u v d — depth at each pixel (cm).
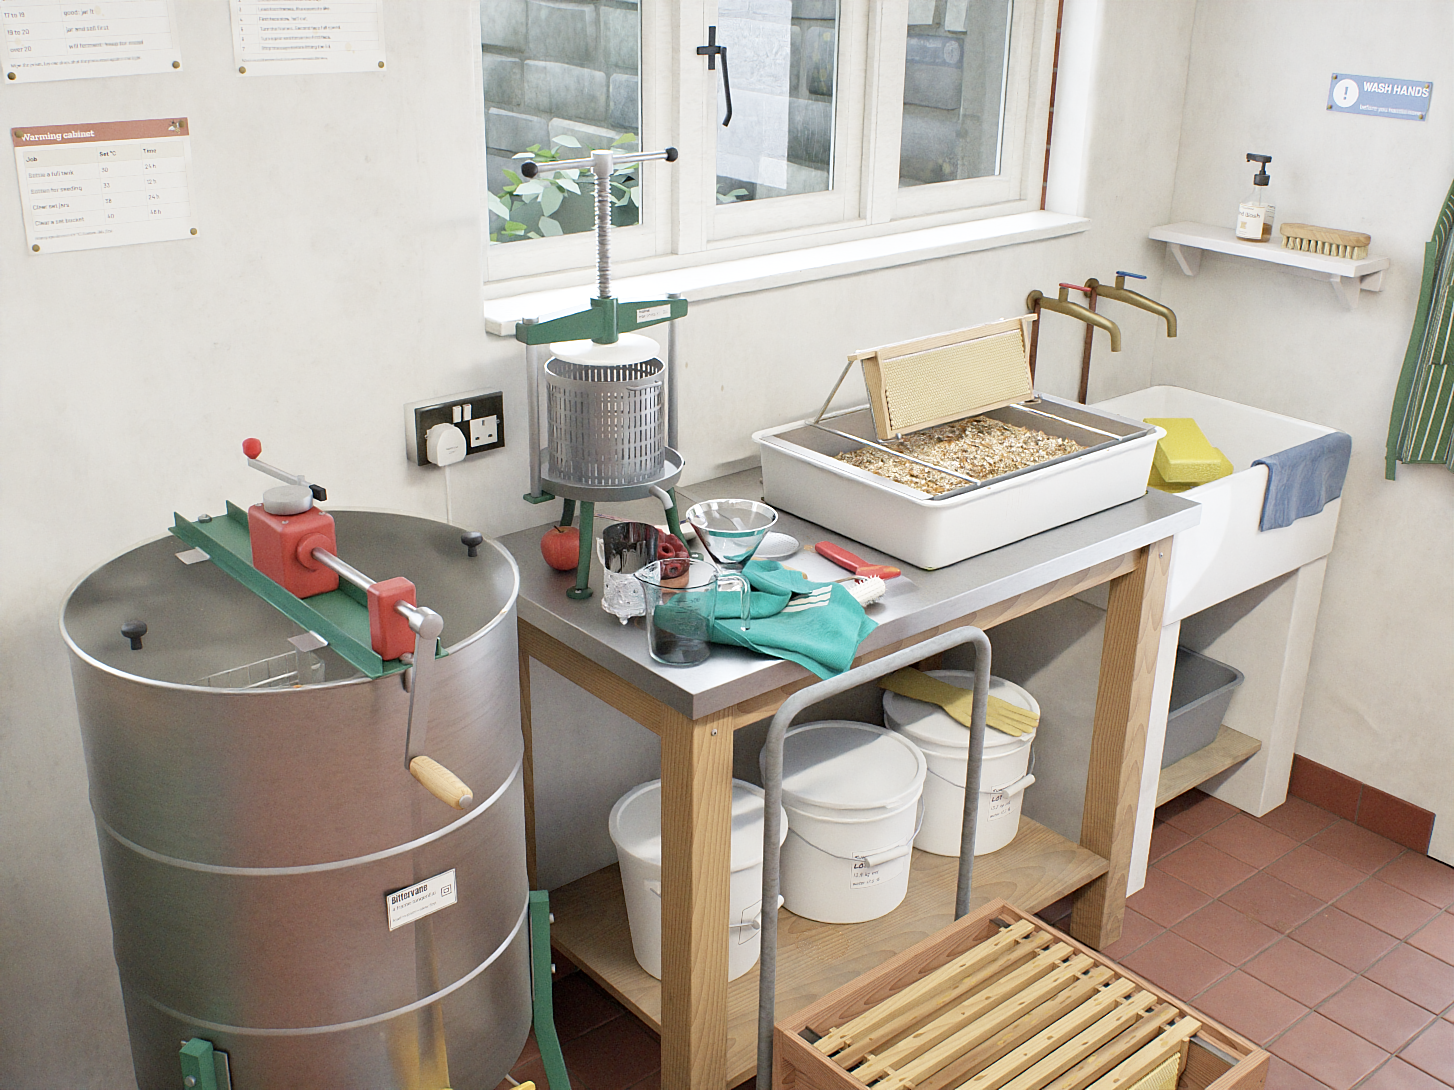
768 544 243.8
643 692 214.0
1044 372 324.6
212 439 210.2
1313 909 307.3
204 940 171.1
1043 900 274.8
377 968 174.7
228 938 170.3
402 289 221.9
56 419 196.1
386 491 230.1
